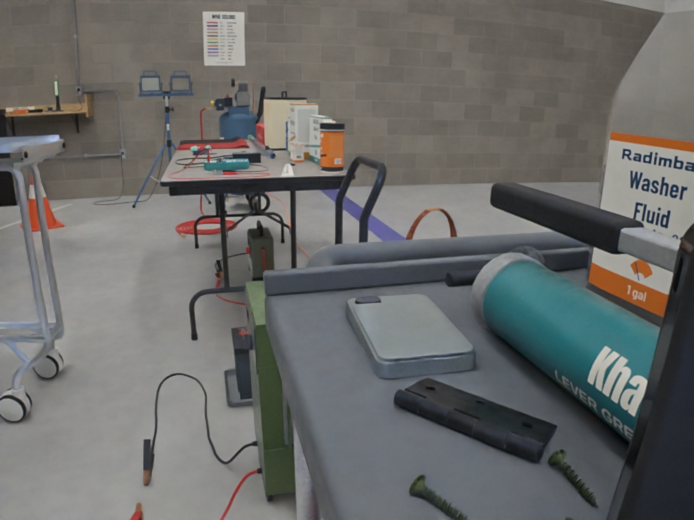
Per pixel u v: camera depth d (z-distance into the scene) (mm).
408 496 208
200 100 5344
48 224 4057
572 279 473
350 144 5955
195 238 3542
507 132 6469
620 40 6515
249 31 5260
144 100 5182
